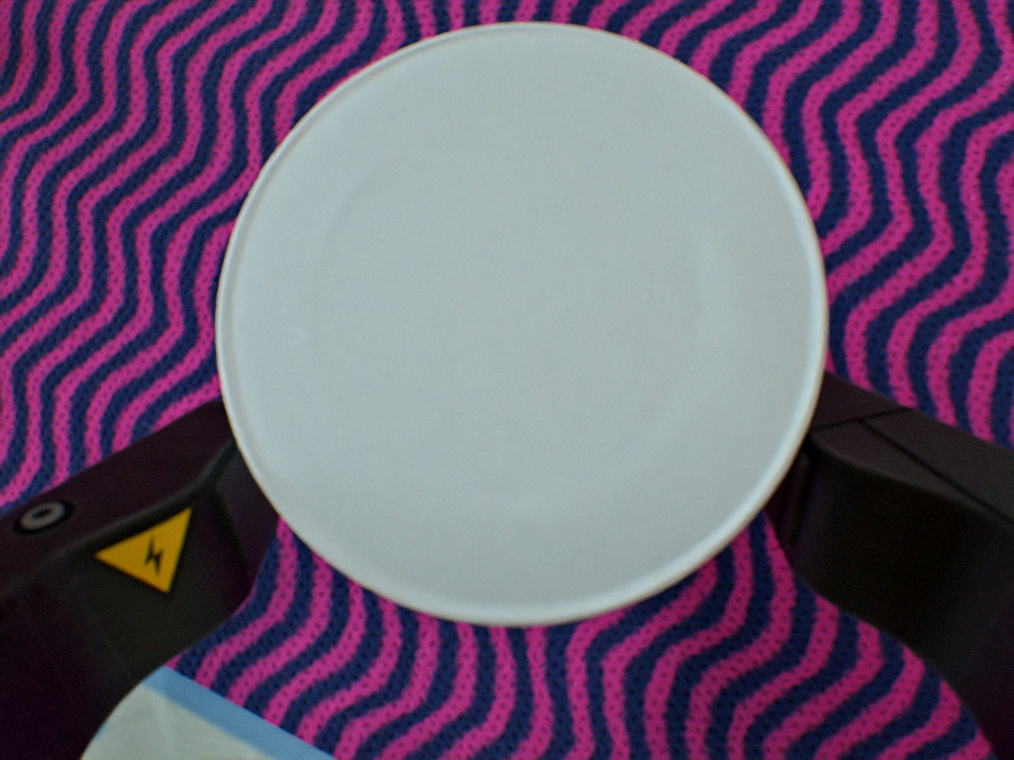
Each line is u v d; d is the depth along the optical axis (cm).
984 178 13.4
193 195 15.2
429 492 7.8
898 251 13.4
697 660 12.9
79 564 7.0
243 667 13.8
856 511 7.5
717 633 12.9
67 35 16.1
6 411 15.1
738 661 12.8
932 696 12.3
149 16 15.9
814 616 12.7
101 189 15.5
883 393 13.1
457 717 13.2
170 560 7.8
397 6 15.2
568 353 7.8
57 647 7.0
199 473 8.0
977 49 13.7
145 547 7.5
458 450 7.8
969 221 13.3
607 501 7.6
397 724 13.3
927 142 13.6
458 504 7.8
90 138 15.7
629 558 7.6
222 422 9.1
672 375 7.7
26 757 6.5
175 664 13.9
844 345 13.3
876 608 7.9
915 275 13.3
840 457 7.4
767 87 14.1
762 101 14.1
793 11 14.2
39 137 15.9
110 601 7.4
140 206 15.3
